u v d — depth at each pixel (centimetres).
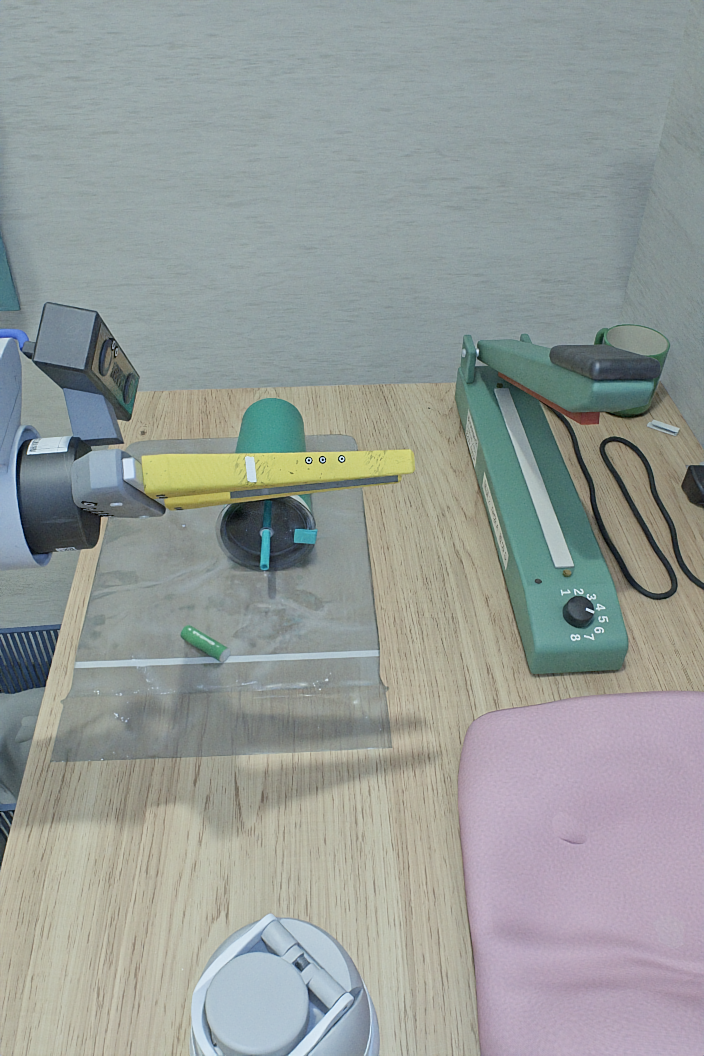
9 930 56.1
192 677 72.7
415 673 73.3
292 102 101.1
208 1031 30.9
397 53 98.0
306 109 101.8
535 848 56.7
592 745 60.3
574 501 82.4
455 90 101.2
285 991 30.2
